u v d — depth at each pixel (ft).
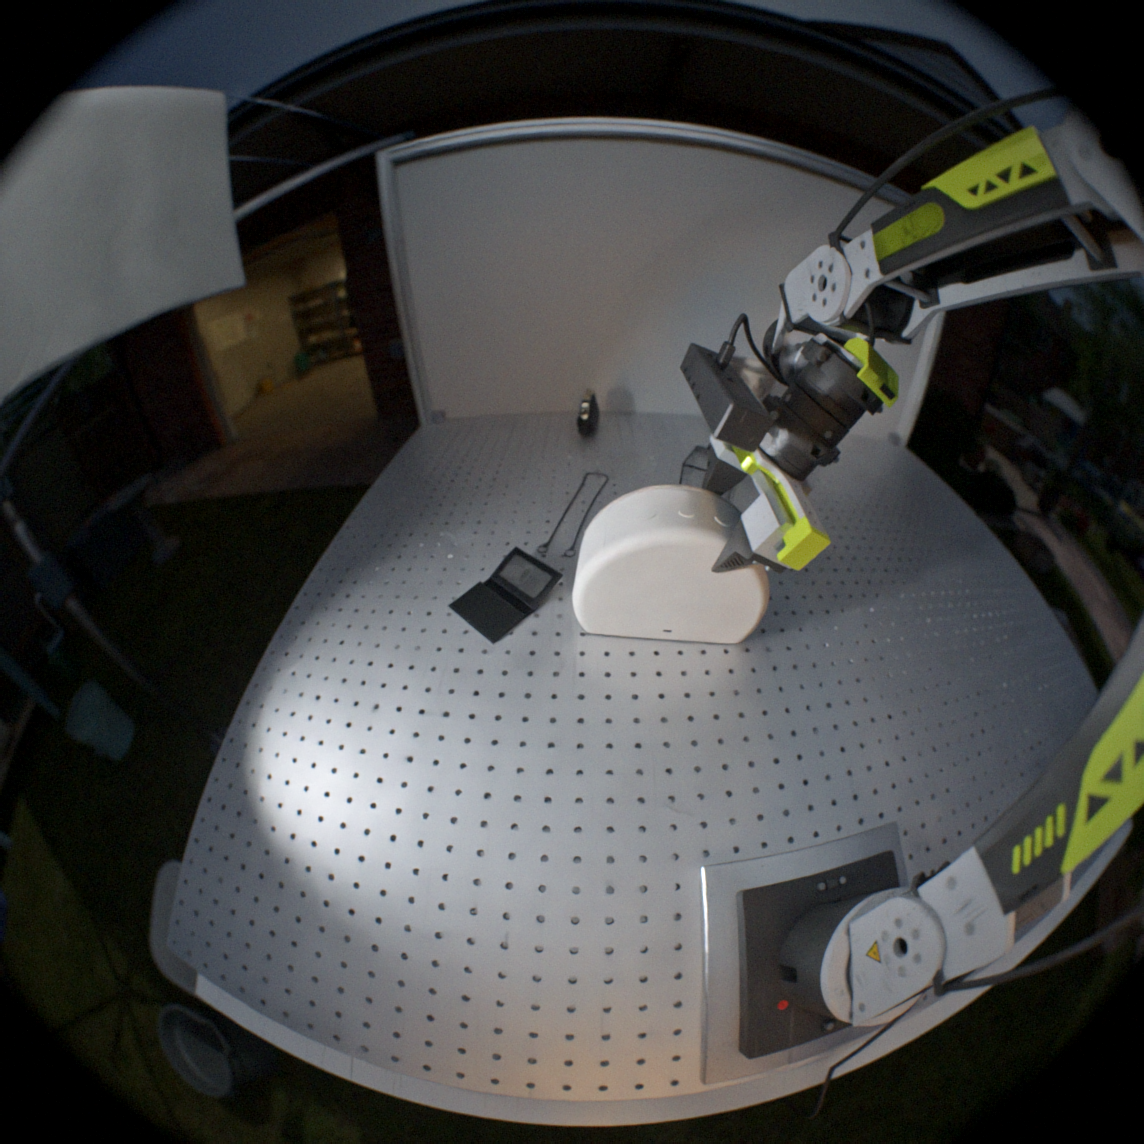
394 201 1.629
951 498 2.008
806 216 1.586
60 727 2.875
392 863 0.789
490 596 1.467
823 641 1.250
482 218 1.834
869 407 0.654
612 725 1.094
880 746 0.924
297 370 20.729
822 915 0.501
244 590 5.600
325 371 19.809
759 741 1.012
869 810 0.786
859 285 0.457
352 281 8.011
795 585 1.464
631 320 2.331
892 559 1.552
